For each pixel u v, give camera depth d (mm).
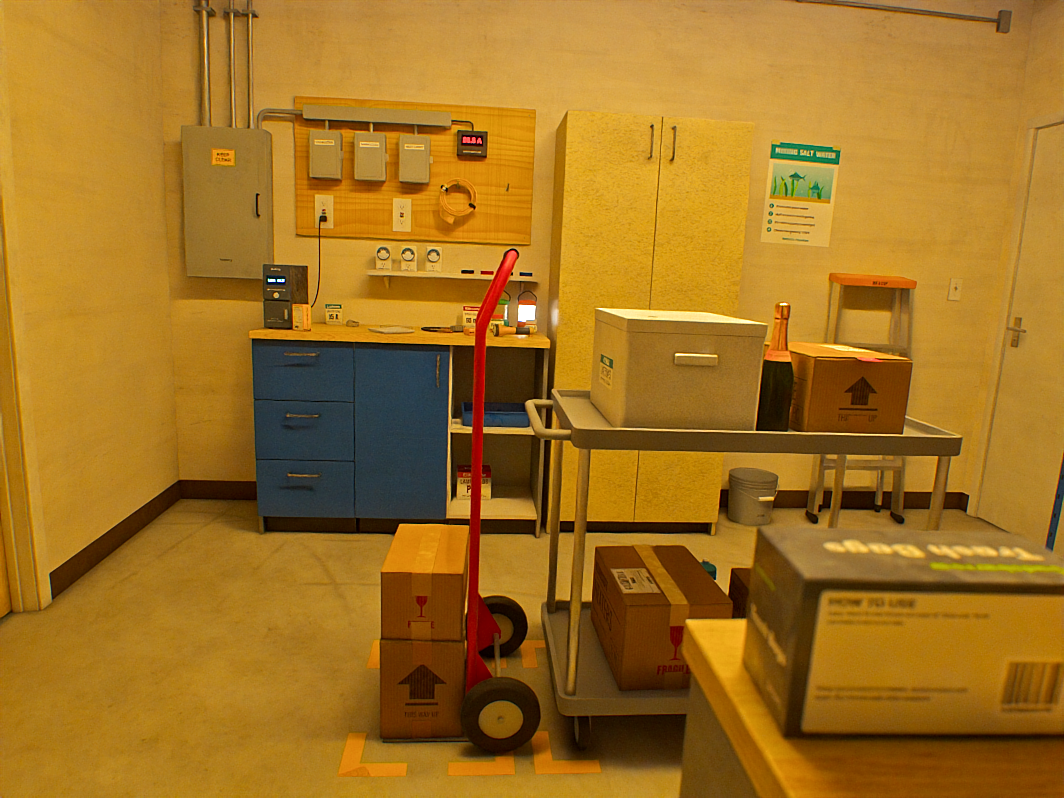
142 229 2935
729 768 471
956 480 3752
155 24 2961
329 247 3249
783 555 446
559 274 2964
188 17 3008
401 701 1720
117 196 2714
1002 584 412
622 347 1586
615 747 1750
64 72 2315
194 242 3081
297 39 3064
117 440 2779
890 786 391
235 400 3348
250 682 1948
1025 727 431
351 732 1760
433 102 3164
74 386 2459
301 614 2347
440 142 3183
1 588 2188
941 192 3439
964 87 3348
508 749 1701
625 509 3172
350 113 3069
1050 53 3199
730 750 471
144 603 2360
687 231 2954
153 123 2992
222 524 3111
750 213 3381
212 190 3045
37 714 1748
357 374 2902
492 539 3090
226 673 1984
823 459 3447
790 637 427
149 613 2295
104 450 2679
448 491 3052
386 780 1598
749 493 3372
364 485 2995
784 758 413
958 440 1624
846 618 415
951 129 3383
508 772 1644
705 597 1764
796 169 3358
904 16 3260
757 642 485
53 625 2181
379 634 2245
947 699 427
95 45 2498
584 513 1598
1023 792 387
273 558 2781
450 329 3109
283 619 2307
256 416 2900
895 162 3392
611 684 1777
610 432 1548
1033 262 3306
